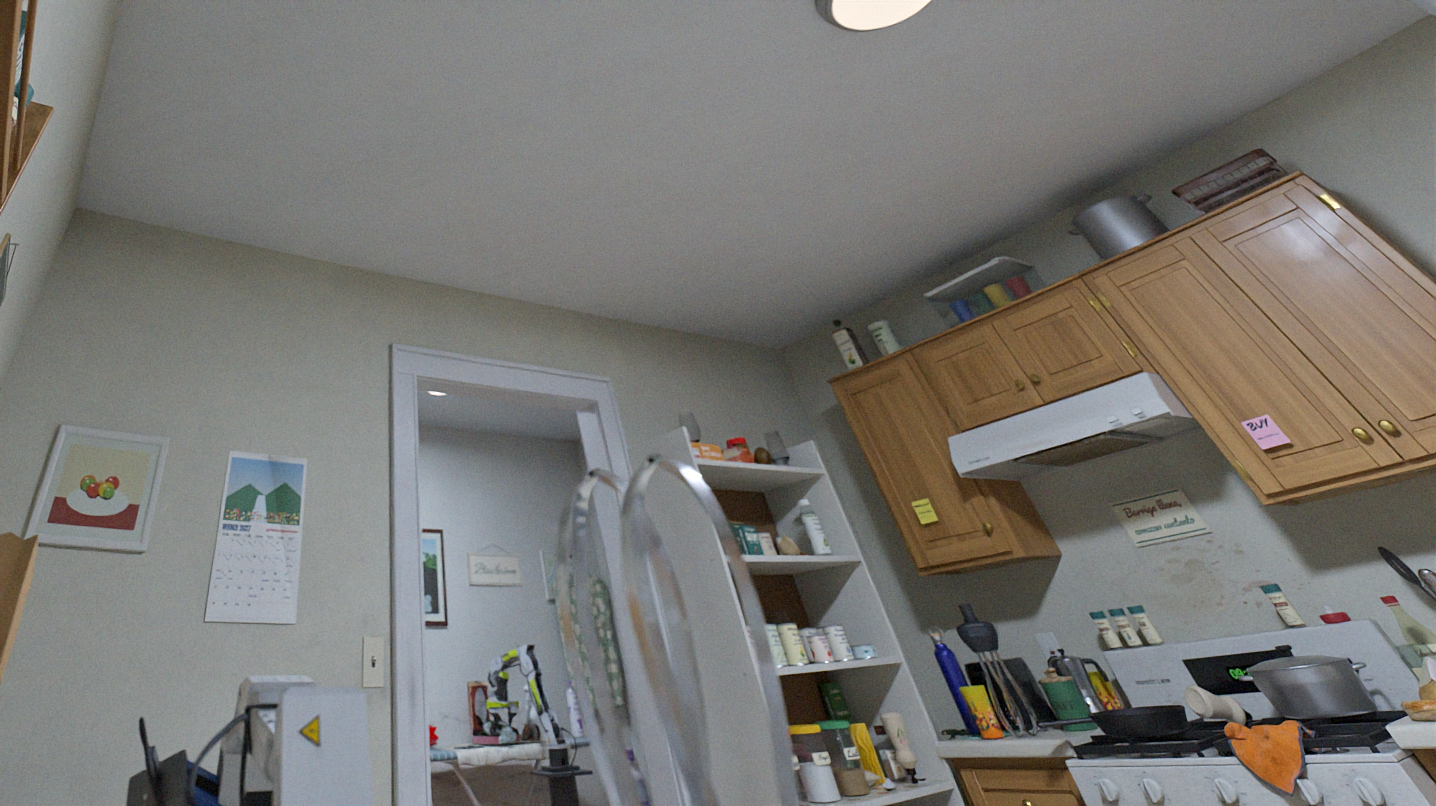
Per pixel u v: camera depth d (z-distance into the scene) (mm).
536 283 2853
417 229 2505
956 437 2361
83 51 1324
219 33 1766
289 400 2210
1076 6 1766
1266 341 1778
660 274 2827
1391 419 1521
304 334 2402
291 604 1798
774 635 2026
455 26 1767
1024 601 2258
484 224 2491
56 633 1544
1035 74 1966
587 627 329
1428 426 1467
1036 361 2282
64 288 2139
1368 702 1397
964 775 1855
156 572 1721
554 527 4153
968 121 2123
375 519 2059
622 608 2264
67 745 1412
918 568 2390
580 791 3191
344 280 2640
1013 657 2130
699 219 2508
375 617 1866
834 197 2428
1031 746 1730
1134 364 2032
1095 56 1915
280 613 1772
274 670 1679
